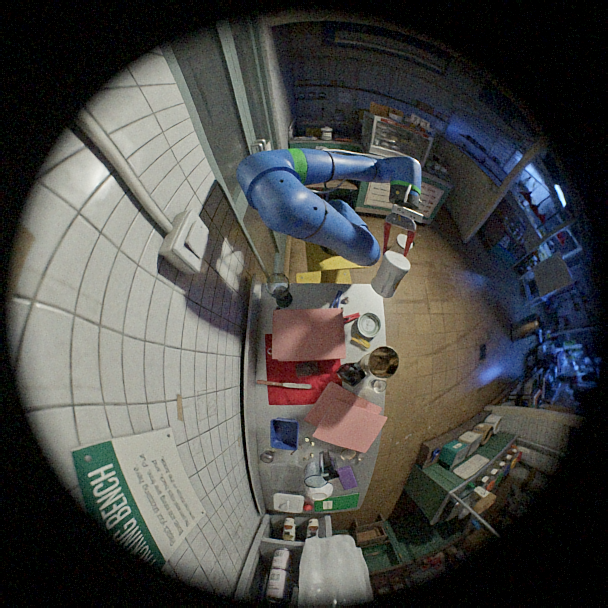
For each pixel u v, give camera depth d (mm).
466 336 1420
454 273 1637
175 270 260
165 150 115
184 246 228
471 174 930
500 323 1393
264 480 486
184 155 175
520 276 1586
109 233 85
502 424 525
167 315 244
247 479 426
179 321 279
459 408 1186
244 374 549
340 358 594
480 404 1122
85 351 52
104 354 89
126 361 134
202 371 345
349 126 1406
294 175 307
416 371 1381
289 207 258
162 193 172
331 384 595
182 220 220
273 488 468
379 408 558
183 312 292
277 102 527
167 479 93
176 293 269
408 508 681
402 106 759
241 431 504
